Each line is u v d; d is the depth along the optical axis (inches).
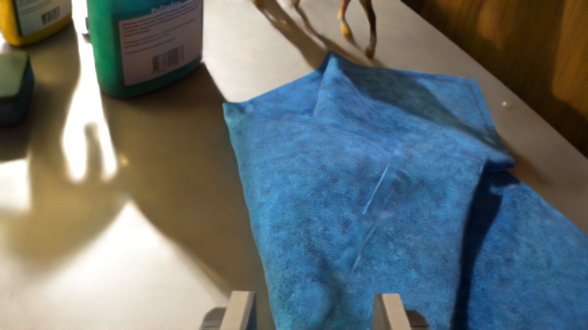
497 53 25.88
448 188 15.72
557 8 22.11
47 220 14.56
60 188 15.42
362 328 12.25
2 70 16.94
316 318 12.21
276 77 20.27
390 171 15.59
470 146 17.59
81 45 20.59
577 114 22.84
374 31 20.99
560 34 22.14
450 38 28.61
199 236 14.81
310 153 15.96
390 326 5.45
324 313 12.34
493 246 15.29
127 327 12.65
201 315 13.13
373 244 13.87
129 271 13.76
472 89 20.94
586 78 21.81
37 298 12.84
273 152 16.01
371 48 21.48
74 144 16.74
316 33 22.80
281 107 18.80
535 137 19.55
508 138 19.30
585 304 14.08
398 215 14.76
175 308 13.18
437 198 15.48
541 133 19.77
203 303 13.37
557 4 22.03
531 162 18.50
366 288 13.06
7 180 15.39
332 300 12.64
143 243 14.43
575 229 16.13
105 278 13.52
